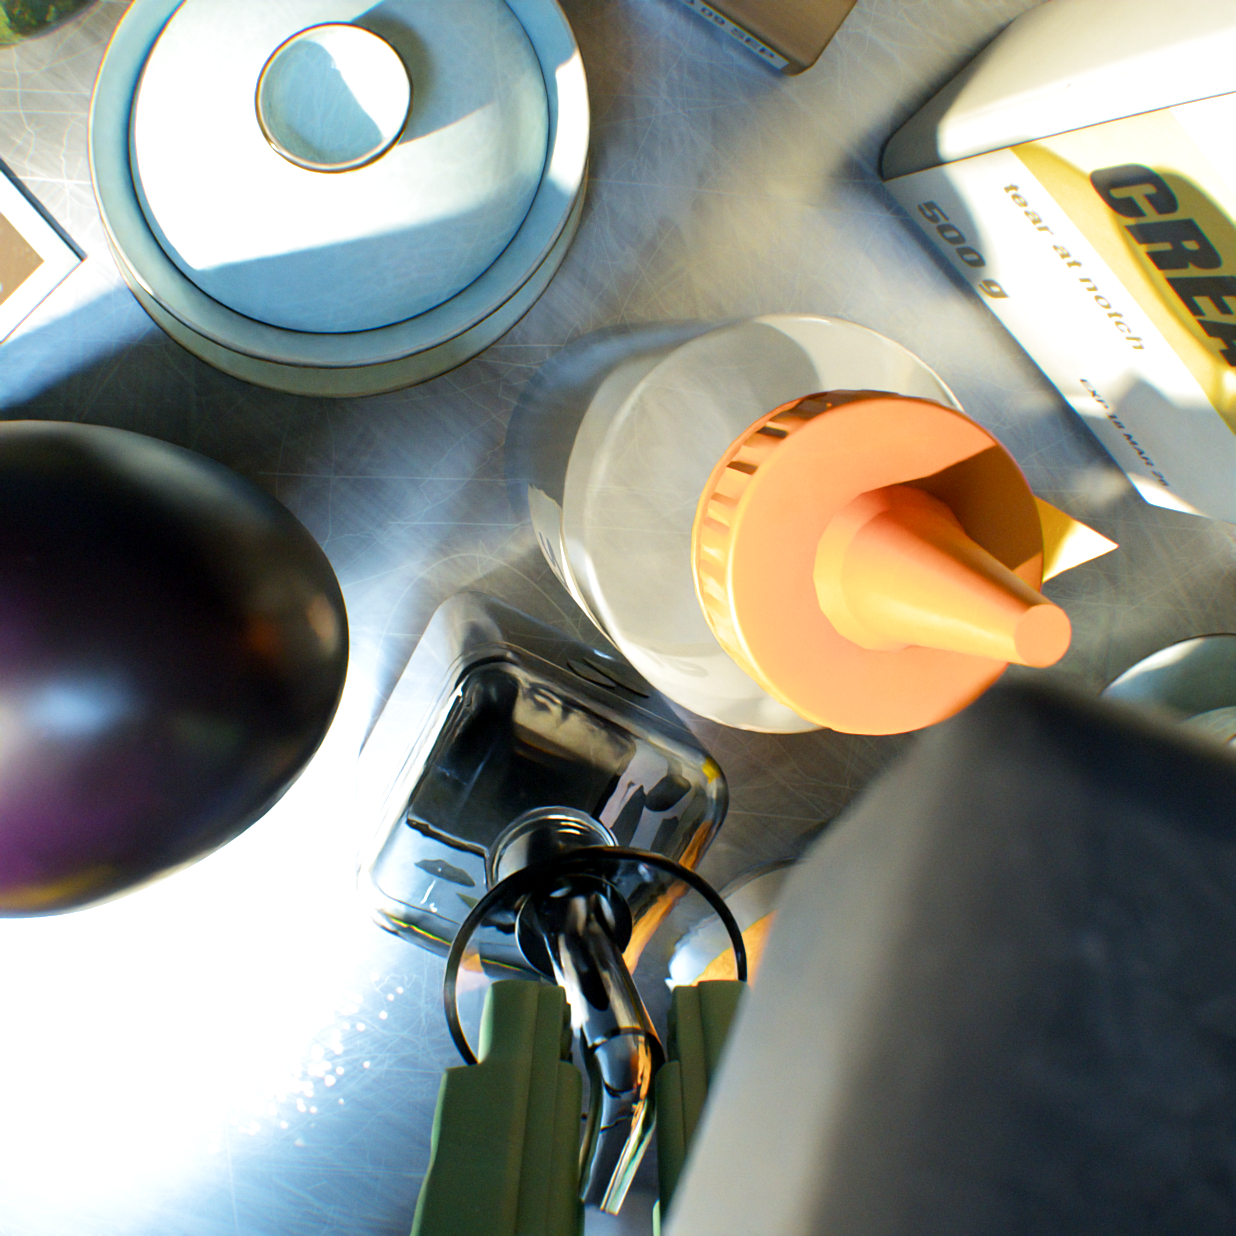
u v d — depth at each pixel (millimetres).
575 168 260
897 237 346
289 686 204
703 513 190
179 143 243
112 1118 354
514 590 346
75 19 279
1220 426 286
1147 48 215
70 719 191
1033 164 261
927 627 154
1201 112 196
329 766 347
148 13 243
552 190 263
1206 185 213
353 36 228
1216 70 189
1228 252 225
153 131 246
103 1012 348
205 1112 357
